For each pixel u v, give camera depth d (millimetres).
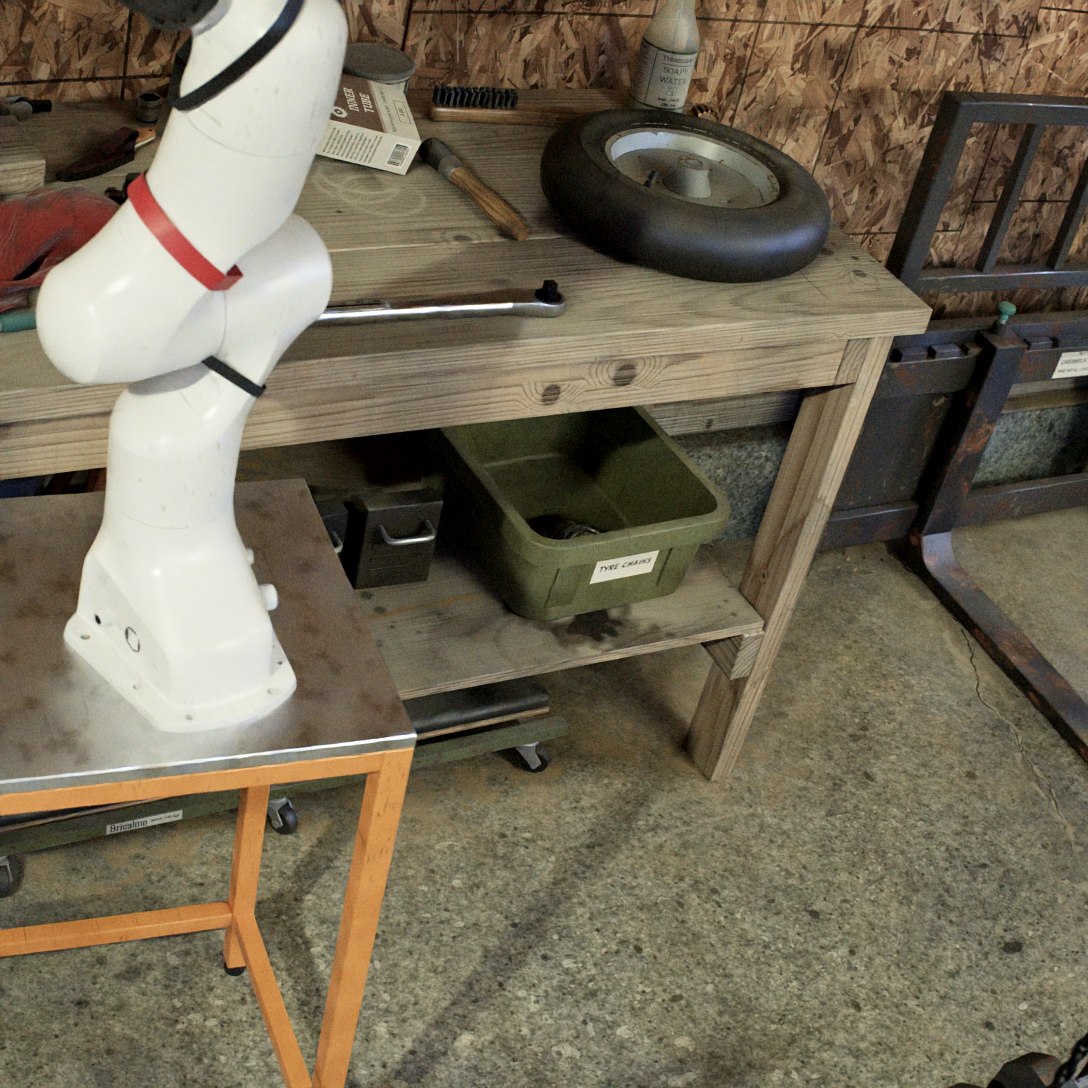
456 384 1888
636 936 2363
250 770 1407
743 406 3028
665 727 2731
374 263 1931
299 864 2340
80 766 1340
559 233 2089
